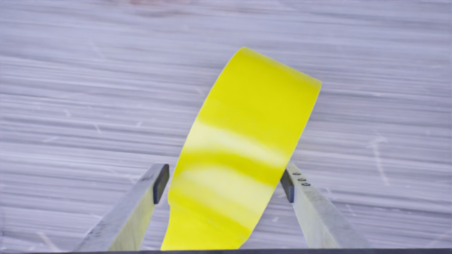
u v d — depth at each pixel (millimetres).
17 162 252
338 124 245
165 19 258
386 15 250
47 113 255
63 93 256
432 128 241
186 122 250
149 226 244
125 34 258
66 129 253
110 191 247
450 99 243
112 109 253
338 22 251
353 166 241
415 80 245
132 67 255
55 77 257
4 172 252
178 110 251
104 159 250
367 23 250
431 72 245
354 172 241
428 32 248
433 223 235
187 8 258
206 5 257
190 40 255
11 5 264
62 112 254
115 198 247
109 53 257
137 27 258
